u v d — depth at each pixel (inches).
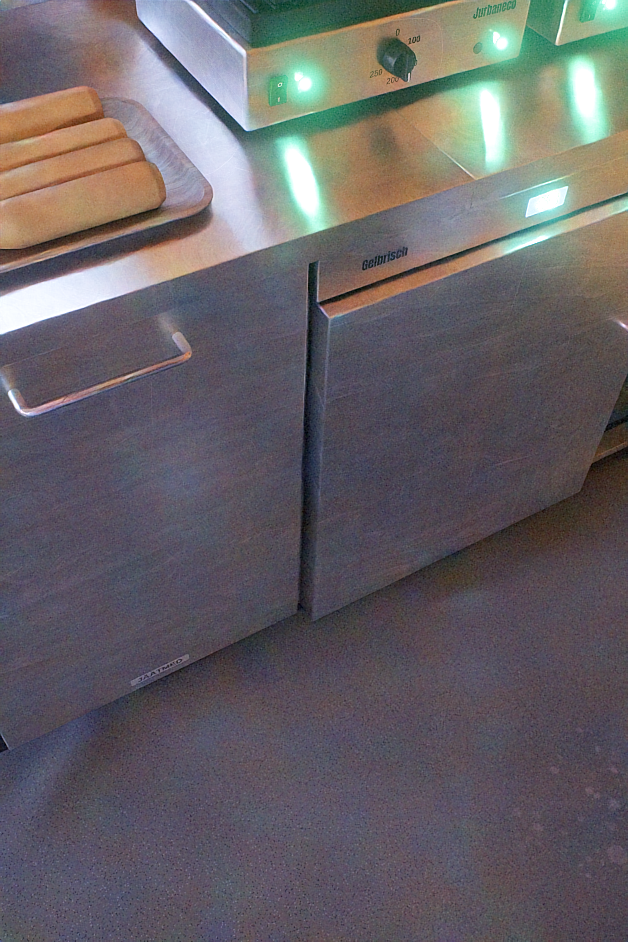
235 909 55.37
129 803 59.15
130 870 56.59
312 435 49.80
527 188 44.17
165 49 48.62
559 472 66.63
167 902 55.50
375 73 43.94
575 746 62.44
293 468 51.00
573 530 73.81
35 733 56.60
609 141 44.85
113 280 36.77
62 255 37.65
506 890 56.51
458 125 44.78
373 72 43.84
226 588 56.21
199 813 58.88
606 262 50.81
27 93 45.45
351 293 43.49
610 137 44.68
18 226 36.32
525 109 45.90
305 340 44.12
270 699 63.93
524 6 45.73
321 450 49.50
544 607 69.24
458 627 67.94
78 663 53.60
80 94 41.79
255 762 61.09
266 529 53.91
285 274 40.41
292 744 61.94
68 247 36.99
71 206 36.98
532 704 64.28
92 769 60.46
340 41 41.77
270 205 40.23
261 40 40.43
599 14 48.64
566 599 69.74
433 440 54.57
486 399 54.40
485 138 44.12
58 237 37.78
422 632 67.59
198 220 39.40
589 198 47.71
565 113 45.77
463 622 68.22
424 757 61.65
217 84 43.37
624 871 57.42
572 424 62.37
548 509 75.07
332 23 41.65
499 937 54.83
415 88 46.86
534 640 67.45
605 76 48.21
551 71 48.37
